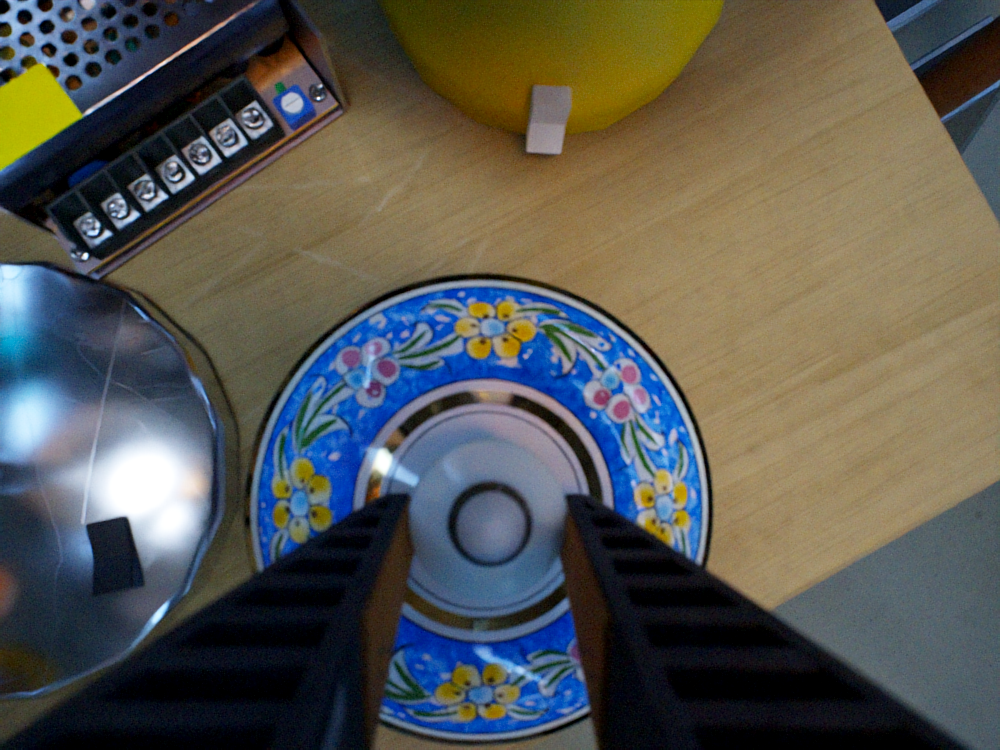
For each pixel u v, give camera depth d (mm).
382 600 102
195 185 206
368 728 93
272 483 158
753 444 224
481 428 152
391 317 162
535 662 153
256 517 160
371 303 167
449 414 153
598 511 132
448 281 167
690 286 226
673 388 168
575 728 1057
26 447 191
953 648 1096
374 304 166
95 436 195
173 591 198
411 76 226
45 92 177
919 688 1089
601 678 91
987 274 232
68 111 177
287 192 221
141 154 198
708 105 231
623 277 225
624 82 204
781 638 84
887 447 226
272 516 157
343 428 154
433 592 150
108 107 180
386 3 206
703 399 224
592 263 225
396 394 154
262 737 66
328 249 221
